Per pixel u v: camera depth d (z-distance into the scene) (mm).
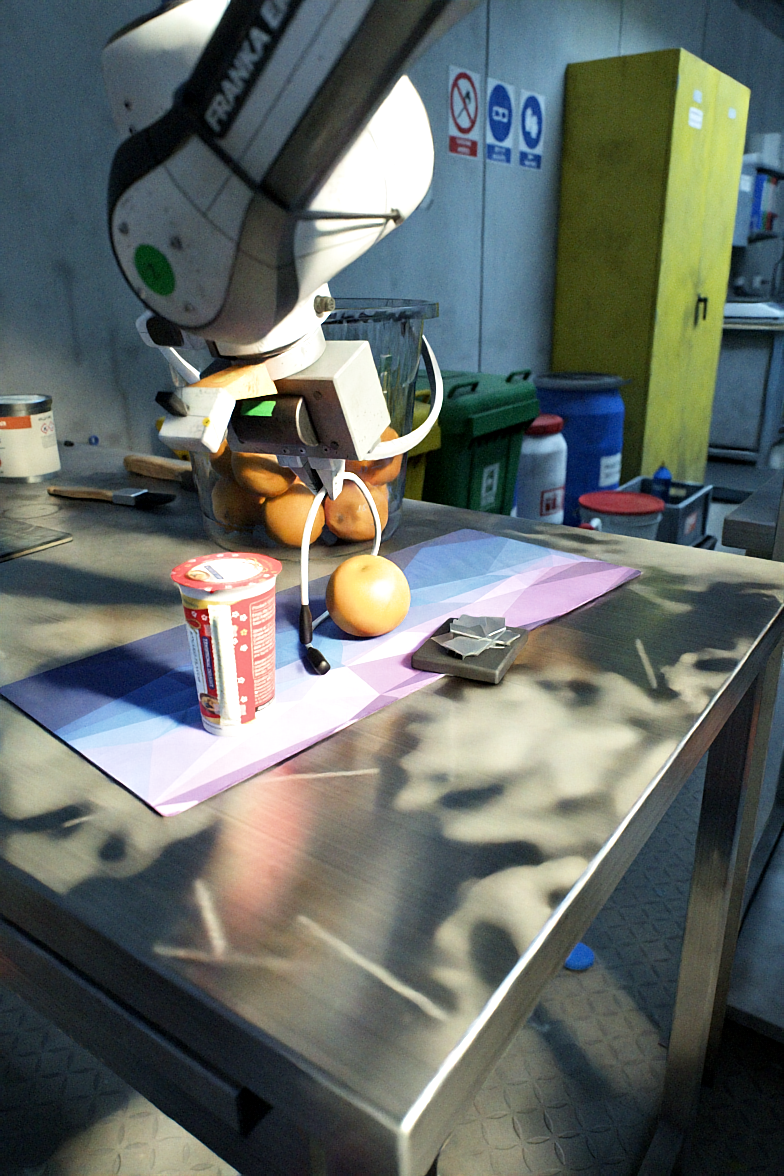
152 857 455
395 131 413
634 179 3331
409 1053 340
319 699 613
